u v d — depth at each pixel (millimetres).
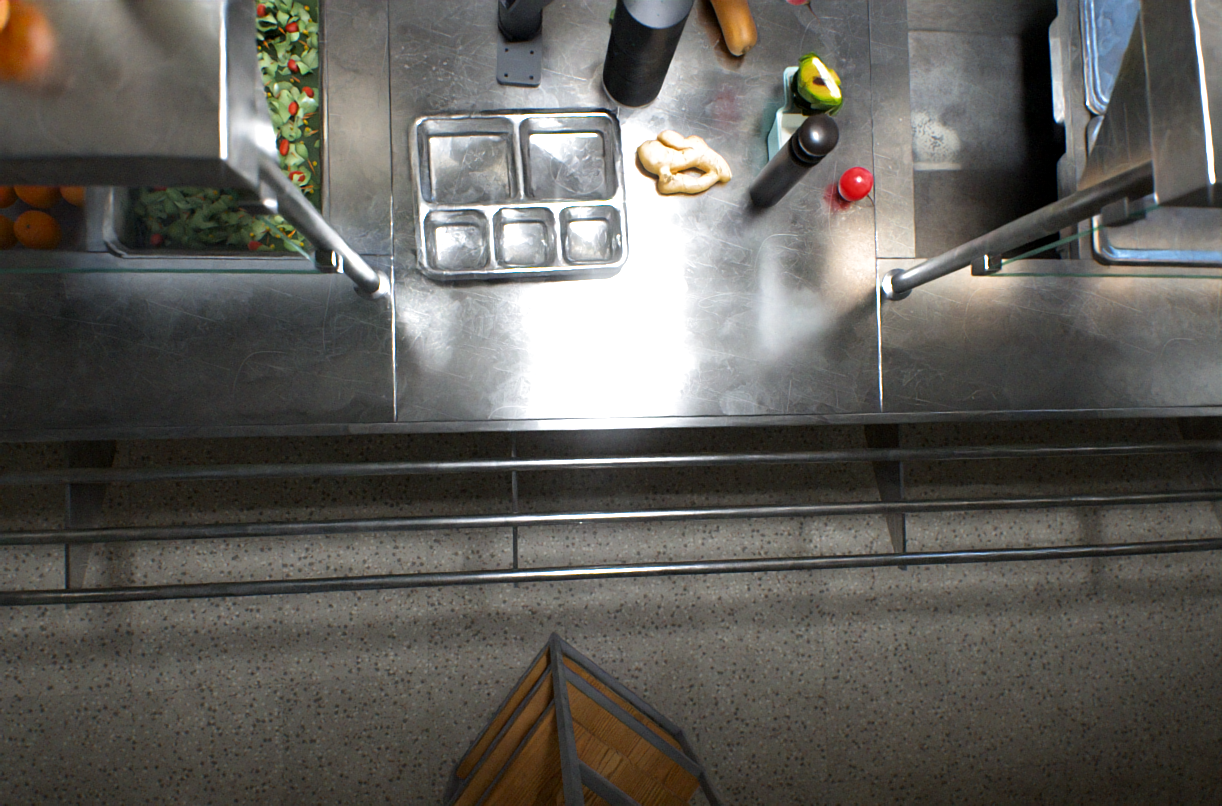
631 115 1016
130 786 1720
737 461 1154
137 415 930
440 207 952
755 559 1159
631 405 1004
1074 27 1100
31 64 445
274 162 602
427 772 1799
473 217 973
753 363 1026
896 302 1053
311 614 1778
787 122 1008
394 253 973
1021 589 1995
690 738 1877
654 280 1013
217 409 941
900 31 1066
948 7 1189
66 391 921
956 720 1962
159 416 933
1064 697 2001
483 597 1827
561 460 1121
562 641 1821
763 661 1906
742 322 1026
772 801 1897
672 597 1883
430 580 1093
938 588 1967
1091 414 1084
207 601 1752
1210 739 2052
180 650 1742
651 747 1609
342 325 962
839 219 1047
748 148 1034
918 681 1953
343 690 1782
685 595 1887
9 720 1693
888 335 1050
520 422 985
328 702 1777
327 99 967
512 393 985
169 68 455
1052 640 2001
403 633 1802
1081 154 1095
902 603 1954
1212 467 1335
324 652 1779
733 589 1902
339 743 1777
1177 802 2035
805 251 1040
